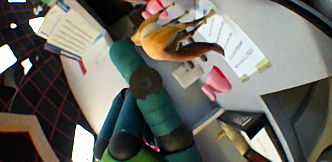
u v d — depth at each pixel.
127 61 0.072
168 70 0.901
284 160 0.235
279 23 0.109
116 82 3.800
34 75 2.397
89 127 3.597
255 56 0.193
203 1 0.217
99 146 0.070
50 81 3.004
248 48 0.198
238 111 0.447
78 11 0.531
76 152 2.412
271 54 0.154
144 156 0.062
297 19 0.081
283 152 0.240
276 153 0.274
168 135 0.071
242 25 0.174
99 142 0.073
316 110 0.217
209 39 0.310
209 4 0.209
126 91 0.104
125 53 0.072
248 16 0.150
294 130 0.228
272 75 0.176
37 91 2.289
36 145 0.993
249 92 0.291
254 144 0.451
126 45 0.073
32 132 1.011
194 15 0.288
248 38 0.181
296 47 0.103
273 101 0.248
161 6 0.409
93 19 0.645
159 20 0.600
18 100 1.536
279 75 0.159
